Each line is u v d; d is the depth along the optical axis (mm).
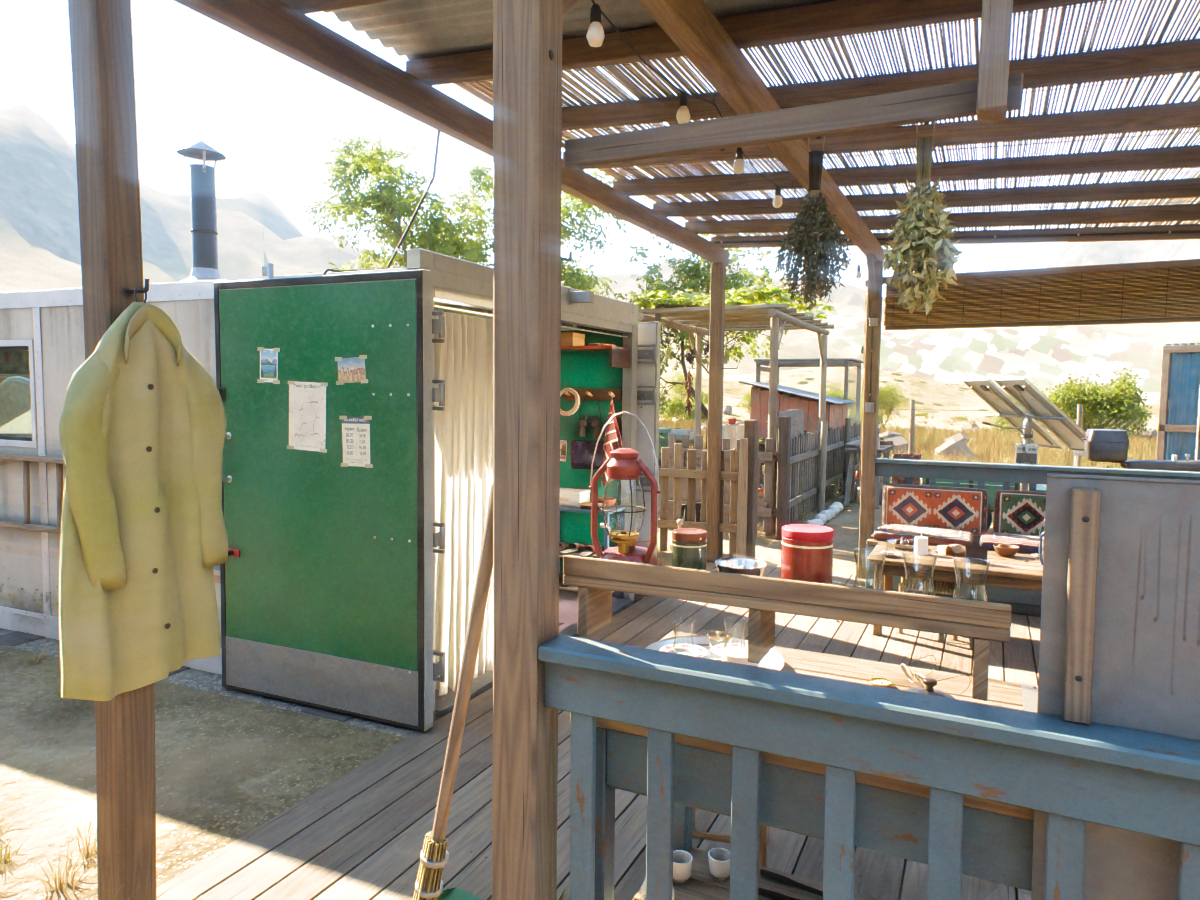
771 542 7701
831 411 10661
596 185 4488
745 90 2727
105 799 2148
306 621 3589
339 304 3406
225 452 3742
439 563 3668
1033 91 3135
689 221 6055
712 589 1498
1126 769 1177
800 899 1915
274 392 3592
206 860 2462
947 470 5967
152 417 2047
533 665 1561
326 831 2617
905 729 1303
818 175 1449
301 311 3497
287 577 3622
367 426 3380
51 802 2815
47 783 2947
